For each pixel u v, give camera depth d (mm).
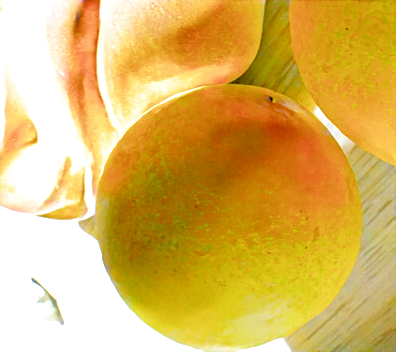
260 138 102
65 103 129
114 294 188
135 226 95
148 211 95
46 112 132
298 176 101
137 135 110
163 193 95
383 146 88
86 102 131
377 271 154
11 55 132
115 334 191
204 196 94
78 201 149
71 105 129
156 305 95
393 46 74
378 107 81
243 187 95
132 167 103
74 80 127
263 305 96
